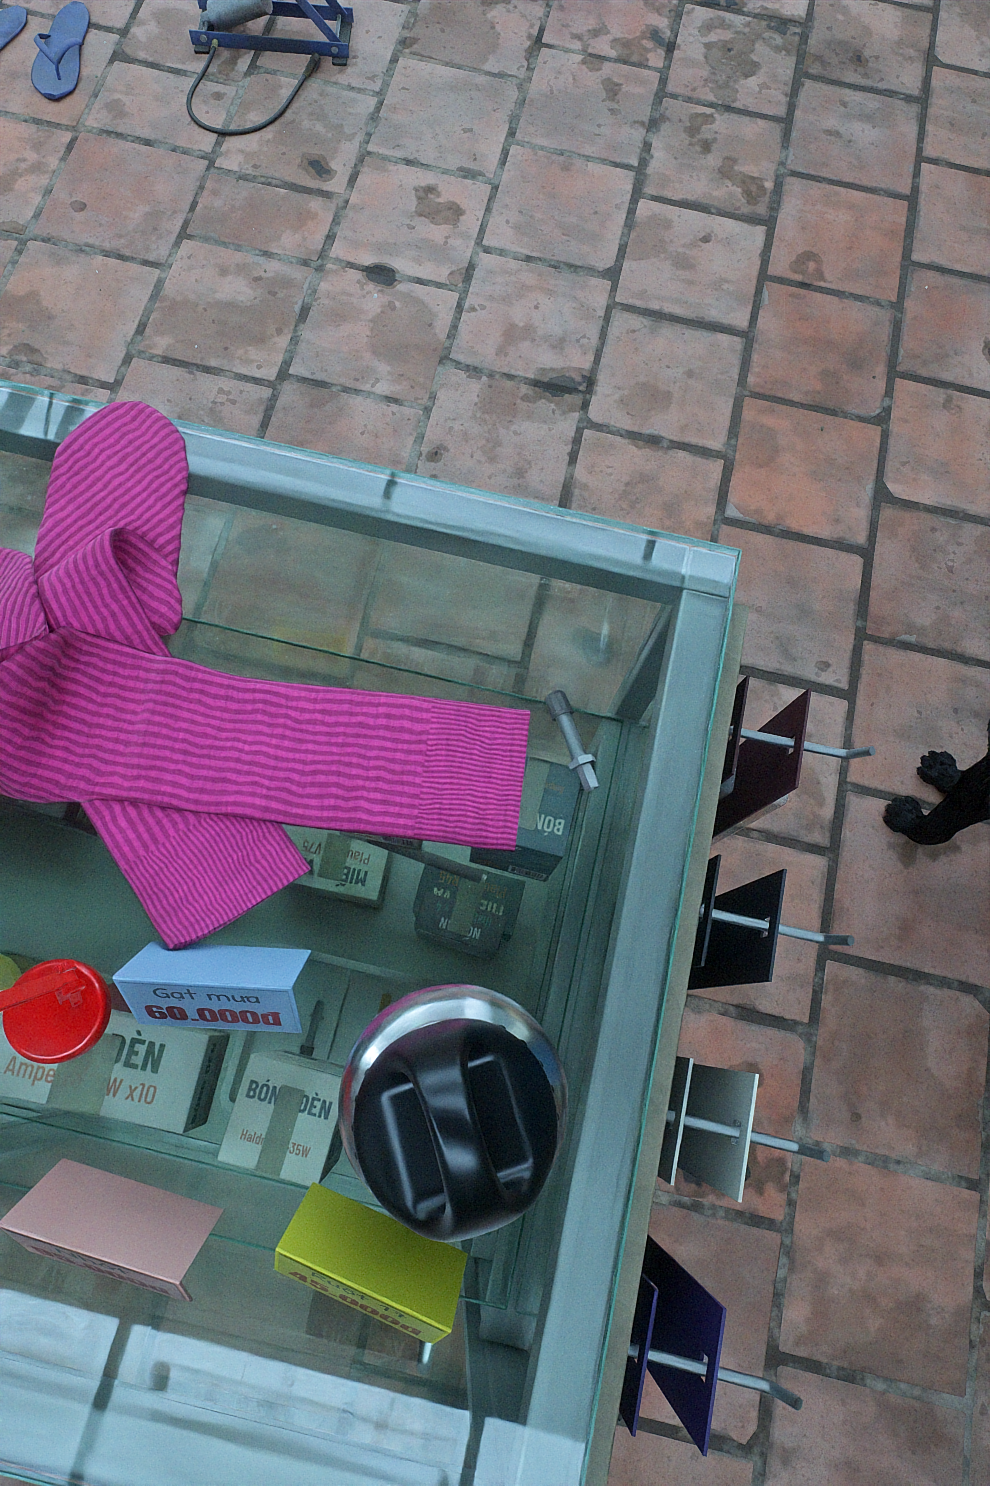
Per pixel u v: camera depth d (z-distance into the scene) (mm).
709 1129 459
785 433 1715
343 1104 276
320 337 1728
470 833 430
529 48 1964
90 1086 538
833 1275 1311
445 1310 346
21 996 344
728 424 1715
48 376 1678
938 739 1554
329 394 1693
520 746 443
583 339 1755
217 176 1826
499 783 438
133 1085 539
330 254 1784
